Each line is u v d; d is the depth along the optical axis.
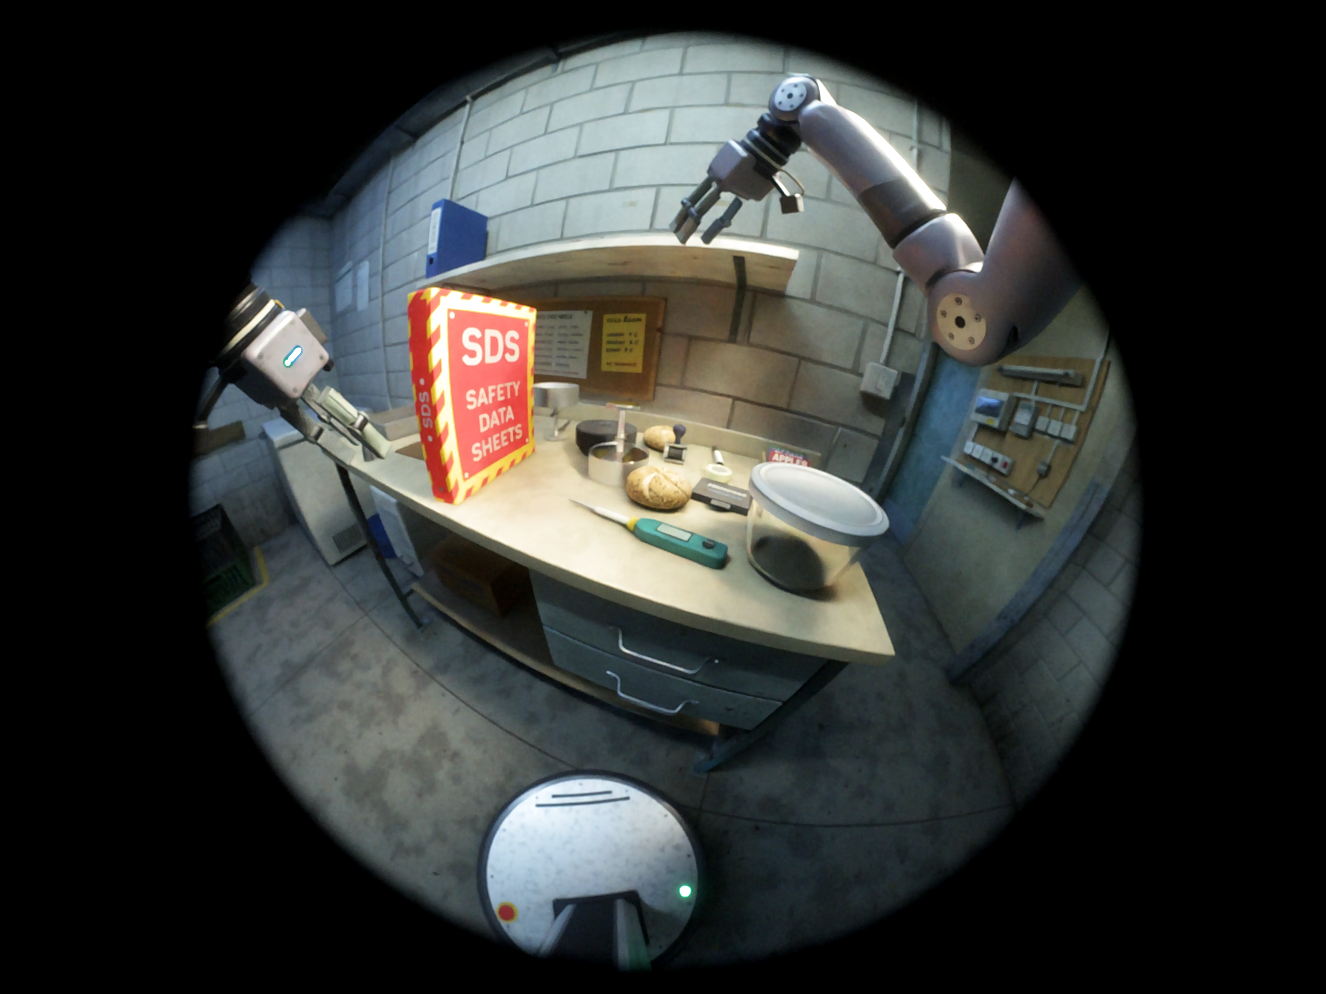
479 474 0.408
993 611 0.926
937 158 0.223
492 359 0.370
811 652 0.255
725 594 0.297
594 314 0.691
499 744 0.655
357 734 0.468
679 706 0.383
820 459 0.720
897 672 1.035
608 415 0.821
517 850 0.293
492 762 0.595
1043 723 0.390
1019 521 0.885
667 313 0.660
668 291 0.630
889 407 0.596
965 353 0.157
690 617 0.276
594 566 0.309
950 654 1.093
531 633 0.855
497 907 0.169
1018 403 0.911
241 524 0.725
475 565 0.851
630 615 0.327
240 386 0.066
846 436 0.668
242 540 0.733
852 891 0.278
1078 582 0.469
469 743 0.623
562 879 0.261
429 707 0.675
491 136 0.424
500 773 0.572
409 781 0.434
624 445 0.548
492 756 0.612
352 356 1.117
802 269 0.514
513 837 0.317
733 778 0.672
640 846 0.355
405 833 0.296
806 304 0.553
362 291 0.864
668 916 0.215
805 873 0.364
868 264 0.454
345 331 1.045
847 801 0.554
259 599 0.612
